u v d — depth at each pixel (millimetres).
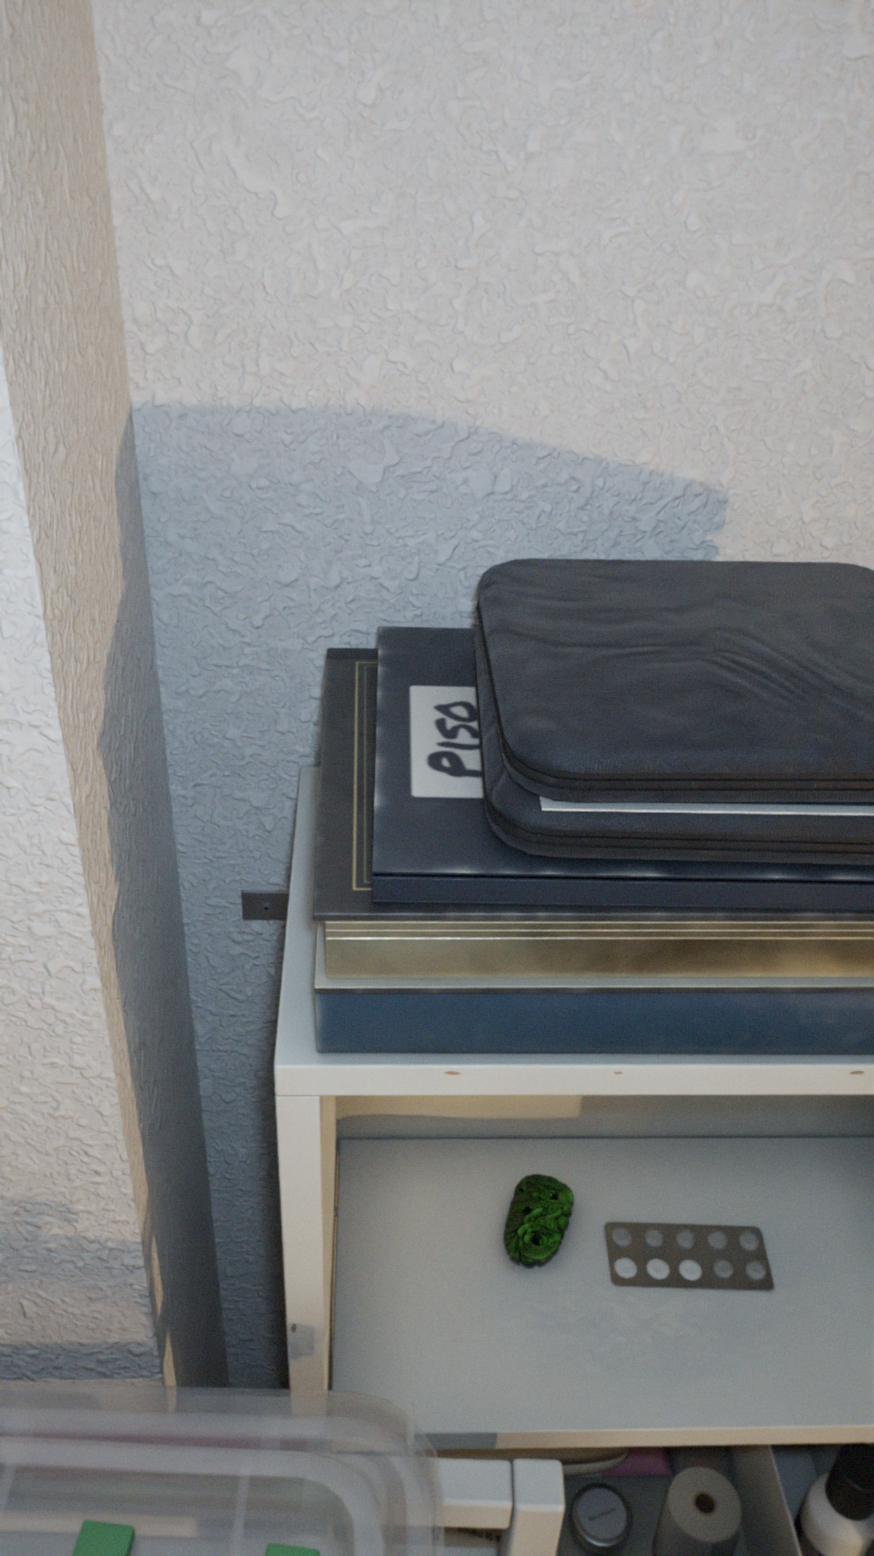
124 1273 562
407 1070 442
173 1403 651
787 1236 695
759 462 532
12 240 338
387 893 405
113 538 475
